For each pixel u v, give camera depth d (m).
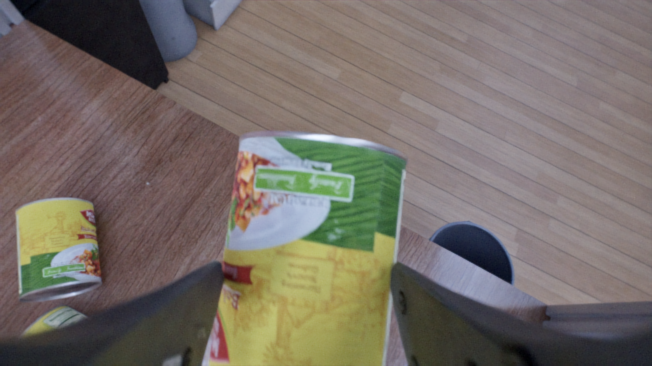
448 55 1.852
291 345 0.125
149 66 1.365
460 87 1.793
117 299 0.462
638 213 1.695
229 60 1.648
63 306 0.412
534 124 1.783
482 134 1.717
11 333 0.433
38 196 0.490
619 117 1.879
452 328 0.088
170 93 1.548
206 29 1.686
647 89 1.977
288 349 0.125
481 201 1.594
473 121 1.735
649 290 1.568
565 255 1.566
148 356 0.082
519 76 1.875
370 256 0.134
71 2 0.948
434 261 0.541
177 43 1.549
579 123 1.827
